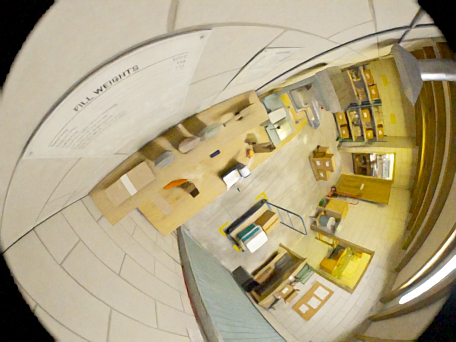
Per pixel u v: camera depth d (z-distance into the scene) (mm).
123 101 161
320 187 3596
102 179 510
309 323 1351
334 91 732
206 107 711
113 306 211
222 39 163
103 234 469
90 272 237
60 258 136
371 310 761
